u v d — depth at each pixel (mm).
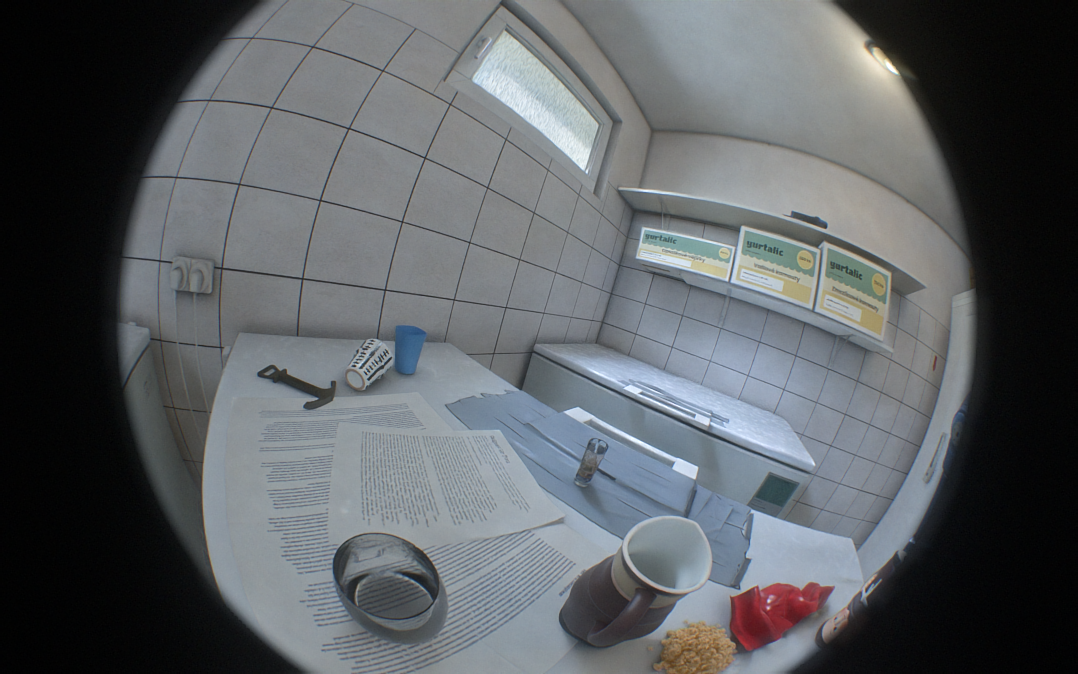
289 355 389
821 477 788
